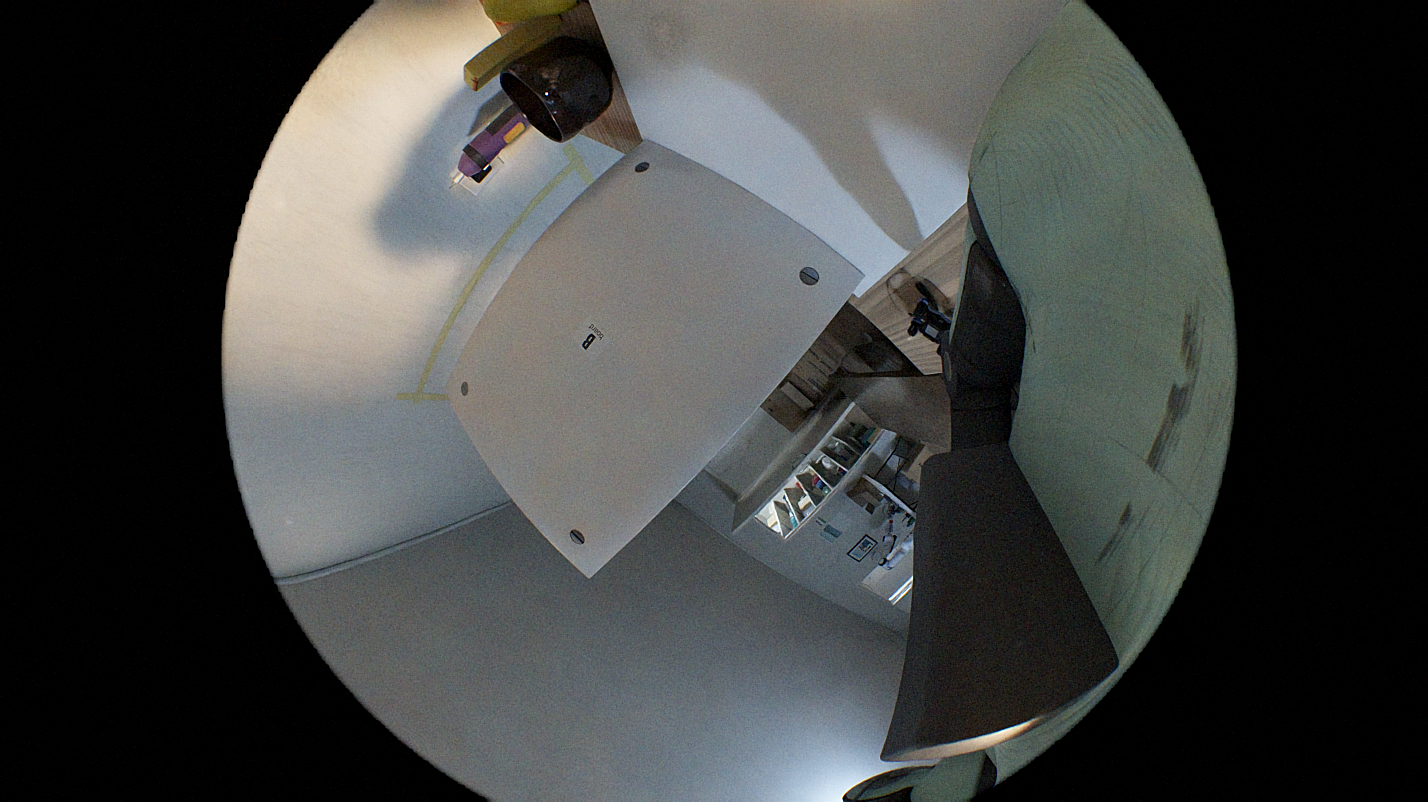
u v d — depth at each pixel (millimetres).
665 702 718
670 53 112
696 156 226
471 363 222
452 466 728
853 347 1986
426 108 134
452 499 799
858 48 60
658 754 338
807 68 85
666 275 222
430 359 465
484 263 484
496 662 416
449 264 393
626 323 219
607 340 217
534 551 1230
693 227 226
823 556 3307
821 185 164
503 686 324
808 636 2040
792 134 137
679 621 1493
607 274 224
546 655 639
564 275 226
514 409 215
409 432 467
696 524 3228
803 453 2687
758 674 1242
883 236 163
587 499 204
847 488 3418
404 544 497
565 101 144
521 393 216
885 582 4415
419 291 351
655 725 529
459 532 872
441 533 756
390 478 413
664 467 205
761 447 3530
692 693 861
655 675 895
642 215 229
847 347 2528
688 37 93
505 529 1186
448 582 579
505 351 221
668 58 117
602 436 210
